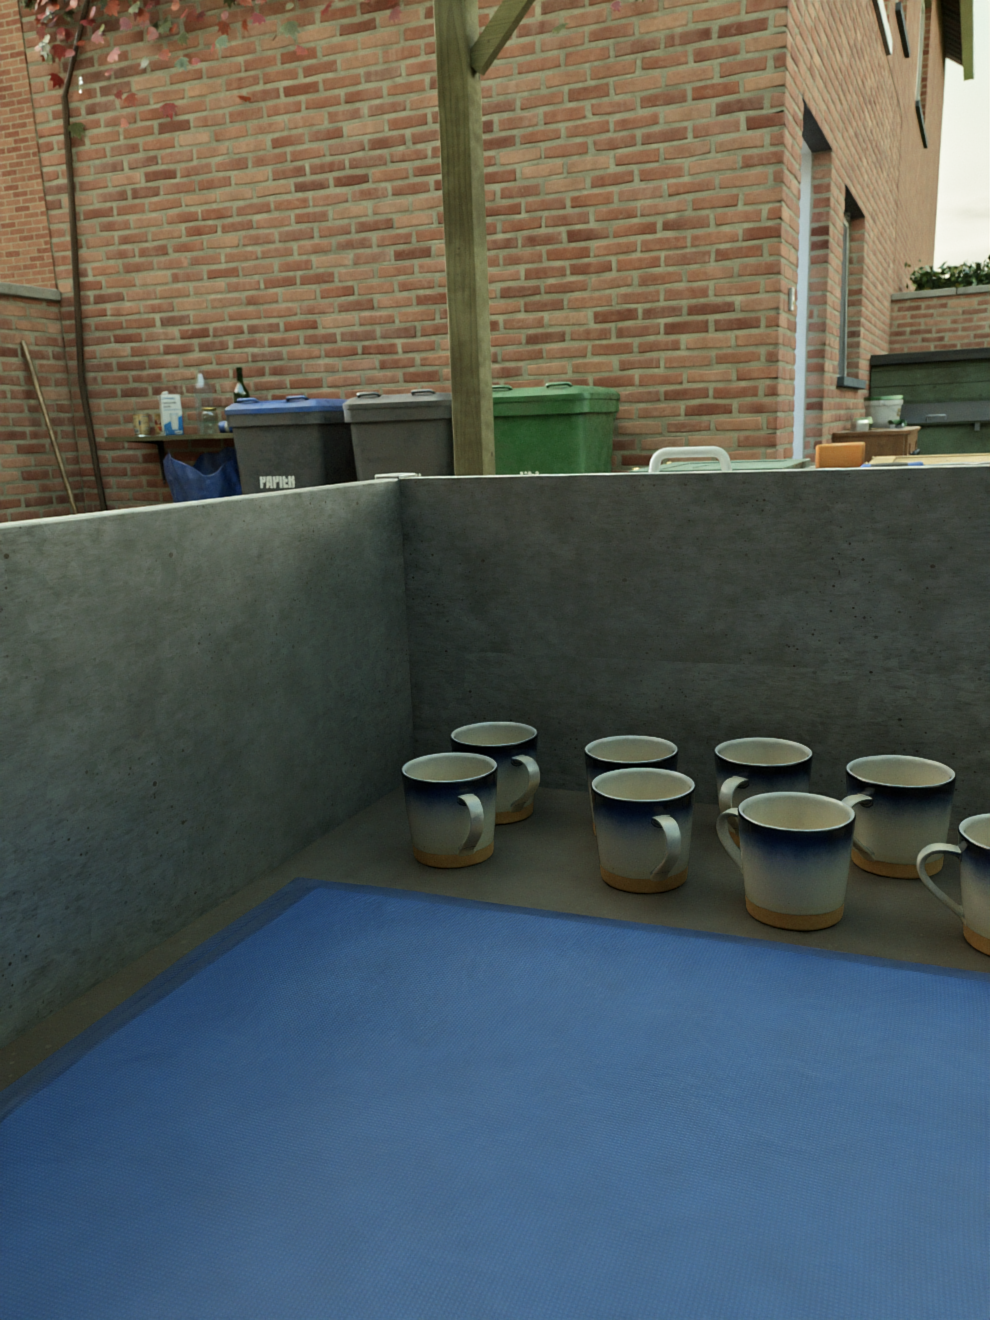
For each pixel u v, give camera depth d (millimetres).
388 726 1206
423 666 1239
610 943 825
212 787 926
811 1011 725
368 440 4443
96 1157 608
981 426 7423
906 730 1048
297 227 5011
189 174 5166
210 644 914
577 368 4641
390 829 1102
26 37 5355
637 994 754
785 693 1085
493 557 1176
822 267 5535
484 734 1159
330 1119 634
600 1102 639
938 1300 494
